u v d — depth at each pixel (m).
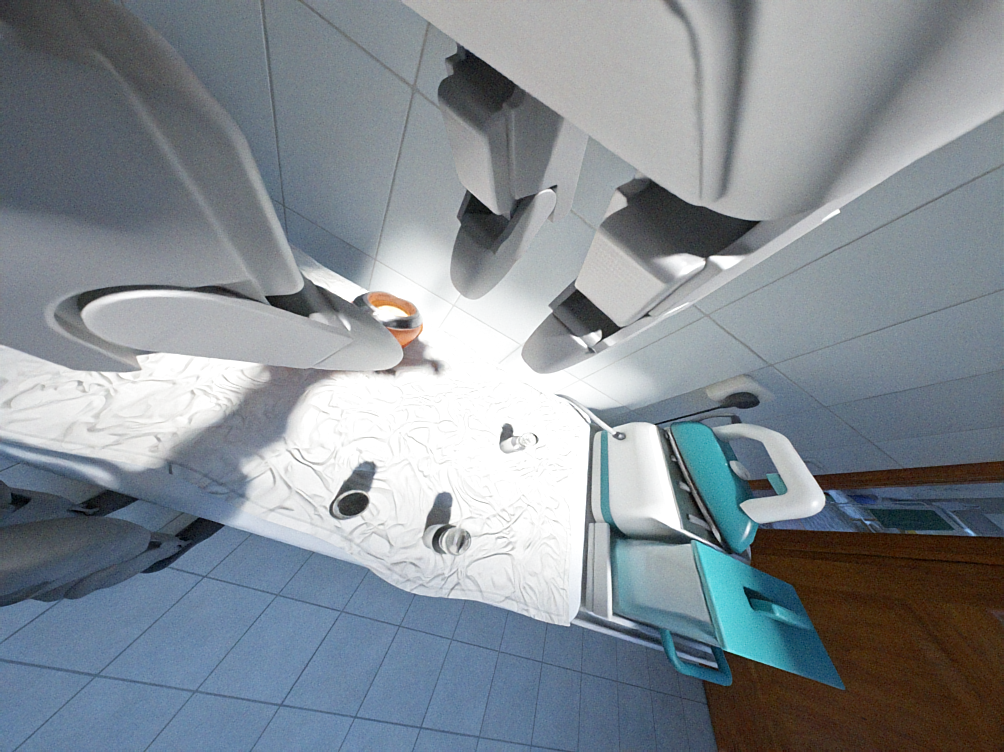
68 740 0.463
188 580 0.634
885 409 0.475
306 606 0.702
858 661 0.907
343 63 0.305
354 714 0.632
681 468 0.408
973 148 0.239
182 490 0.189
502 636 0.879
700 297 0.059
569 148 0.058
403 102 0.318
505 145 0.053
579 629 1.018
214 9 0.298
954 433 0.477
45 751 0.449
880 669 0.869
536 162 0.058
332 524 0.219
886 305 0.351
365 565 0.213
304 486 0.226
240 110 0.371
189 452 0.203
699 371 0.518
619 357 0.544
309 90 0.333
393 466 0.275
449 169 0.360
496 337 0.594
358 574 0.796
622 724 0.893
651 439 0.438
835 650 0.953
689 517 0.339
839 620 0.991
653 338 0.487
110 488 0.178
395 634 0.754
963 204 0.266
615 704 0.920
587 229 0.374
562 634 0.976
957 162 0.247
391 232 0.458
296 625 0.673
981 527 4.419
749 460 0.708
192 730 0.523
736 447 0.678
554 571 0.291
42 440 0.171
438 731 0.681
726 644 0.215
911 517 3.508
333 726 0.607
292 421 0.254
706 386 0.542
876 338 0.386
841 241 0.312
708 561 0.271
